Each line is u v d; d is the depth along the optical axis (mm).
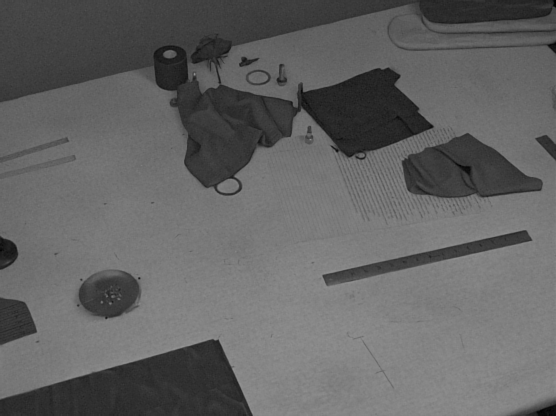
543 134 2213
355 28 2482
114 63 2774
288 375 1780
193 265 1956
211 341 1819
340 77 2351
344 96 2288
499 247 1984
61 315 1874
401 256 1970
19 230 2021
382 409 1732
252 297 1901
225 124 2213
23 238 2006
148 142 2199
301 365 1794
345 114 2247
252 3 2814
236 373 1783
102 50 2733
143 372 1774
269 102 2233
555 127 2228
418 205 2064
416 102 2289
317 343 1827
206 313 1875
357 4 2952
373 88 2305
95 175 2129
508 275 1936
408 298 1898
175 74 2289
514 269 1947
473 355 1808
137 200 2078
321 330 1847
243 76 2354
